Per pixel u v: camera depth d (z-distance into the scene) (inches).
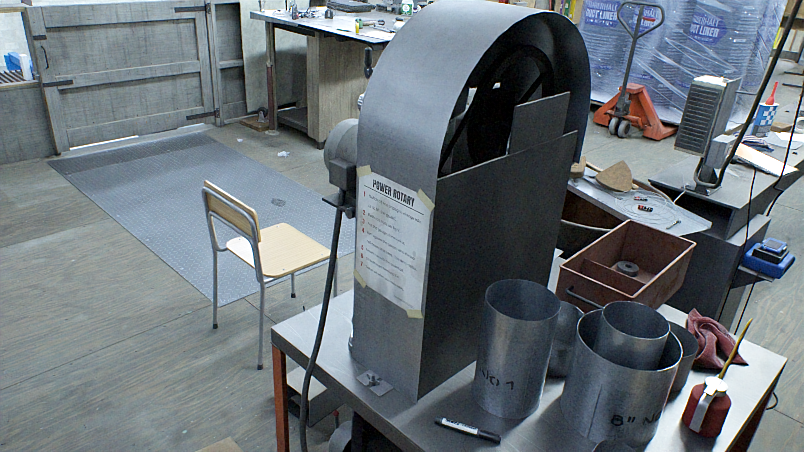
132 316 111.53
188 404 92.63
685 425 50.85
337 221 53.67
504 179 48.83
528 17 50.31
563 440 48.64
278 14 189.37
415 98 42.58
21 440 84.72
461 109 54.66
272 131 206.28
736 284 93.22
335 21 184.03
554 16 47.28
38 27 162.18
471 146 50.39
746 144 109.82
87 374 97.24
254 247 90.57
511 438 48.52
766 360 59.44
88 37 172.90
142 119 191.40
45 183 161.19
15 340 103.67
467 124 49.33
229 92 214.59
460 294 50.43
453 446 47.43
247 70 210.49
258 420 90.53
